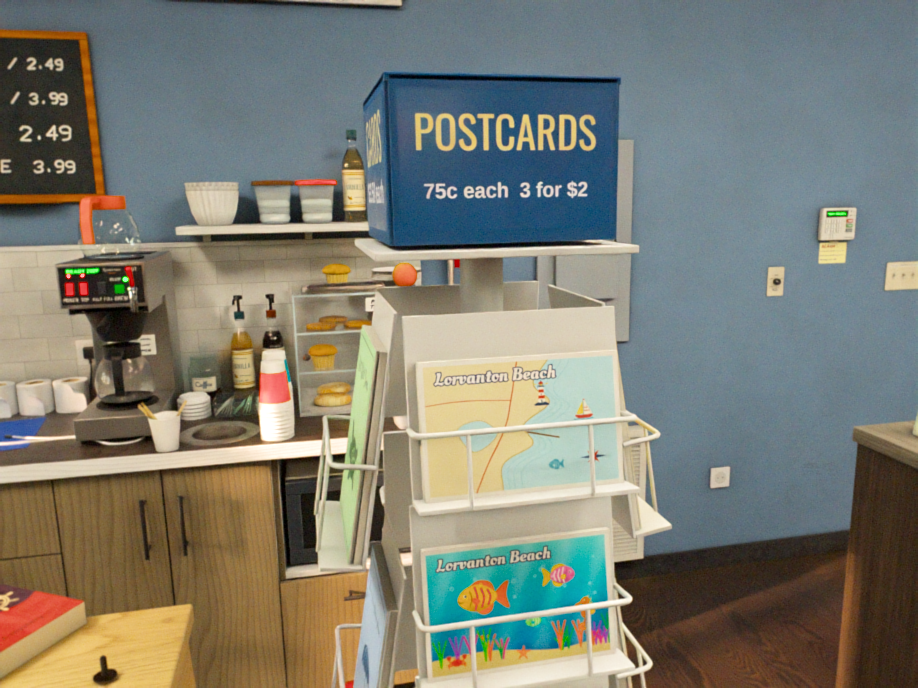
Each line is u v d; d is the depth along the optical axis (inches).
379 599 26.27
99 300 77.55
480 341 22.06
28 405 91.26
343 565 23.85
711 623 108.00
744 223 113.83
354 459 25.27
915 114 116.93
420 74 20.70
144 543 77.47
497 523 23.32
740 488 122.78
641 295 112.23
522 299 30.22
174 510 79.24
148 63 91.51
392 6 96.22
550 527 23.71
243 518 81.08
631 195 108.07
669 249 111.84
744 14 107.53
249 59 93.97
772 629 106.29
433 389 21.30
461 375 21.48
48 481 75.81
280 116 96.06
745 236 114.28
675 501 120.44
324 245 99.83
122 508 77.98
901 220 120.02
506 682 22.44
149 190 94.23
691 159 109.91
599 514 24.06
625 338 112.16
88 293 77.19
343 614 85.86
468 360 21.52
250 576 82.50
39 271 92.65
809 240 116.92
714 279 114.48
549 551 23.43
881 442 76.01
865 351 123.23
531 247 22.38
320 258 100.03
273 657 84.92
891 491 76.16
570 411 22.21
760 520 124.89
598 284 108.44
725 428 119.96
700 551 122.79
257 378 101.16
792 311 118.66
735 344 117.46
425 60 98.79
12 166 89.72
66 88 89.45
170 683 25.24
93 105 90.30
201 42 92.38
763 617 109.33
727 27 107.32
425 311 29.46
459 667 22.82
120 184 93.35
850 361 122.93
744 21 107.73
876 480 78.10
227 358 99.77
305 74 95.78
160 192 94.56
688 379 116.75
